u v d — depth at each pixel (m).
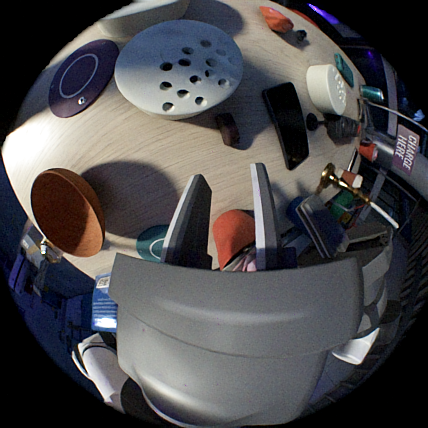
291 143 0.172
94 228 0.115
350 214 1.721
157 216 0.171
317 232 0.092
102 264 0.173
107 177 0.112
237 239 0.154
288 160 0.191
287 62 0.086
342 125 0.149
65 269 0.915
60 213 0.080
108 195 0.123
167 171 0.142
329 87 0.085
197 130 0.127
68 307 0.929
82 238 0.106
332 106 0.111
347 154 0.291
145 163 0.126
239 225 0.175
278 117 0.138
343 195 0.922
